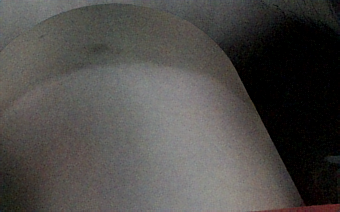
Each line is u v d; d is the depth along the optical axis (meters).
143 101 0.120
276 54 0.363
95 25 0.143
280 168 0.121
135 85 0.124
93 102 0.121
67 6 0.327
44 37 0.144
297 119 0.538
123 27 0.142
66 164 0.114
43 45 0.141
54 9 0.326
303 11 0.287
